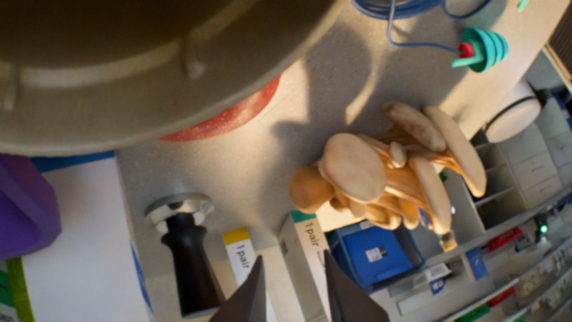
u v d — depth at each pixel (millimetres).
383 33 230
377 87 284
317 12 77
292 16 82
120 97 92
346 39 225
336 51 232
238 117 208
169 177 299
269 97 205
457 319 2571
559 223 3103
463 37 255
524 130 2732
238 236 450
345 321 182
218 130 214
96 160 223
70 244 197
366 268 2160
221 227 433
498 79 336
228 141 283
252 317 200
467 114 384
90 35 92
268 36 86
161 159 273
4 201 145
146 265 472
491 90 352
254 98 197
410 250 2316
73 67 88
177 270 317
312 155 349
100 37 93
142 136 91
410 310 2642
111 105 91
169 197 323
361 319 182
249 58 88
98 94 90
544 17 258
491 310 2734
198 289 305
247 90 89
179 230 322
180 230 322
